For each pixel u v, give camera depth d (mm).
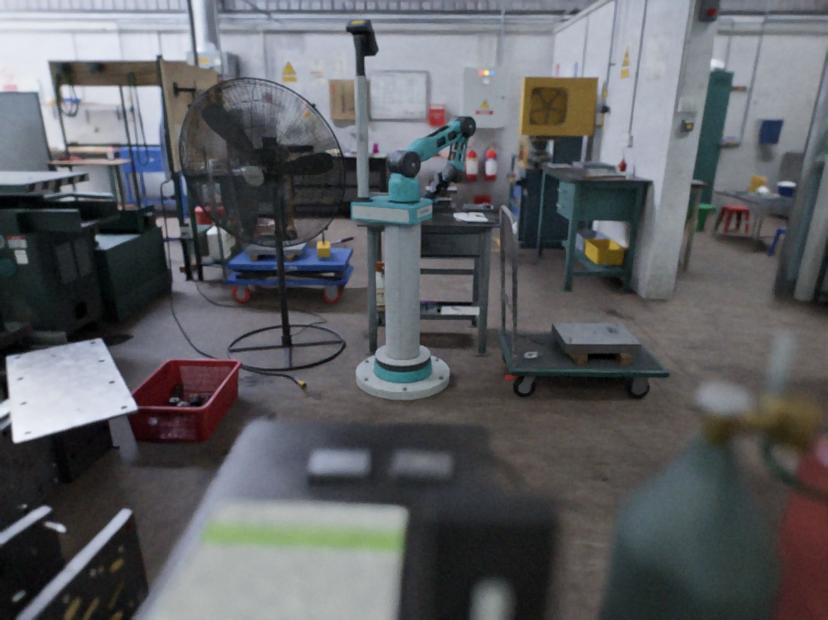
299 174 2794
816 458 692
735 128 7350
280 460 829
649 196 4068
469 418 2502
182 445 2289
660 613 605
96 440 2178
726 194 6016
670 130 3737
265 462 824
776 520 1879
